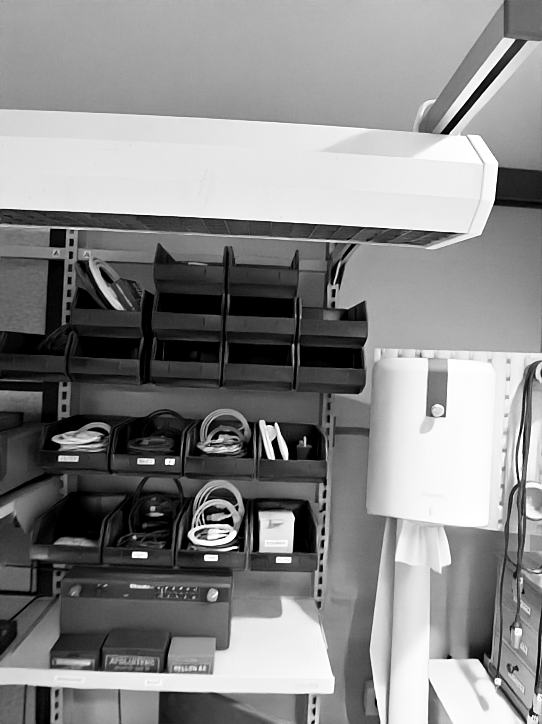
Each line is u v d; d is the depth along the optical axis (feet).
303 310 3.439
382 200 1.252
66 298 3.429
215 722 2.604
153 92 2.911
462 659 3.643
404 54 2.445
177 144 1.200
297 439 3.449
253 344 3.115
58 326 3.650
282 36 2.354
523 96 2.754
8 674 2.469
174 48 2.479
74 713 3.825
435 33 2.271
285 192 1.238
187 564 2.810
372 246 3.915
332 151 1.220
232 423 3.428
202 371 2.811
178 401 3.854
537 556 3.331
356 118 3.126
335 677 3.912
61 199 1.250
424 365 2.438
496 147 3.419
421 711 3.094
